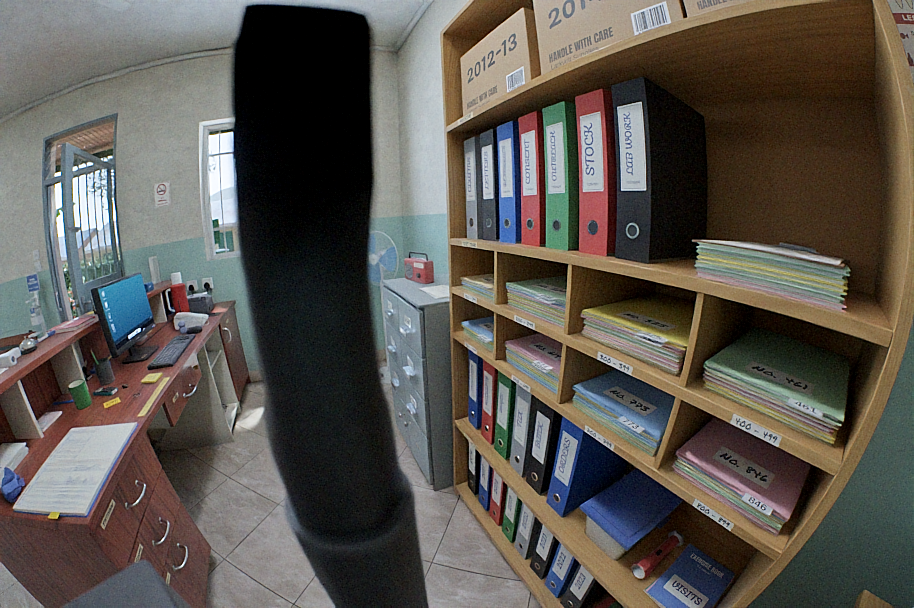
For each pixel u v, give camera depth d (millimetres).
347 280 76
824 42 140
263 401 2271
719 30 245
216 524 1124
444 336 1276
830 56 155
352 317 79
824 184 318
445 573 1014
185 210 2054
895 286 132
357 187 72
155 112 1718
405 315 1378
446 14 1524
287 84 57
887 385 124
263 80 54
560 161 647
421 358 1263
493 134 858
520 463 962
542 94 642
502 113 805
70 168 1059
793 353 365
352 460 85
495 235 939
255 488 1405
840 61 148
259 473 1520
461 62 911
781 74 271
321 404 78
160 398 893
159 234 1998
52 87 1049
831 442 196
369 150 71
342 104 64
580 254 615
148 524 588
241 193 59
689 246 561
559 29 522
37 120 1120
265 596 831
